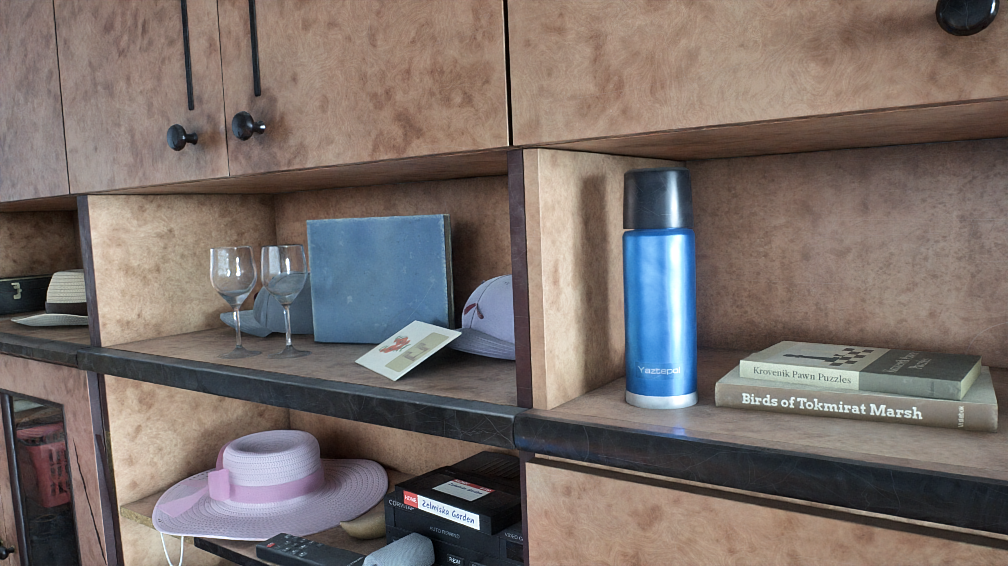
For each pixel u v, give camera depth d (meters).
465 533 0.976
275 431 1.351
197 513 1.223
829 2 0.533
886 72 0.517
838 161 0.909
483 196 1.226
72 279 1.556
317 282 1.183
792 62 0.552
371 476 1.358
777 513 0.594
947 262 0.852
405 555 0.949
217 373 0.998
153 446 1.330
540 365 0.736
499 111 0.708
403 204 1.330
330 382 0.903
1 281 1.809
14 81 1.297
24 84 1.275
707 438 0.625
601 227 0.821
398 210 1.338
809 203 0.934
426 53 0.752
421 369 0.959
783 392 0.686
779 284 0.966
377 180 1.206
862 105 0.528
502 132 0.709
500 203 1.208
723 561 0.625
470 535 0.971
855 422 0.650
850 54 0.529
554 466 0.718
